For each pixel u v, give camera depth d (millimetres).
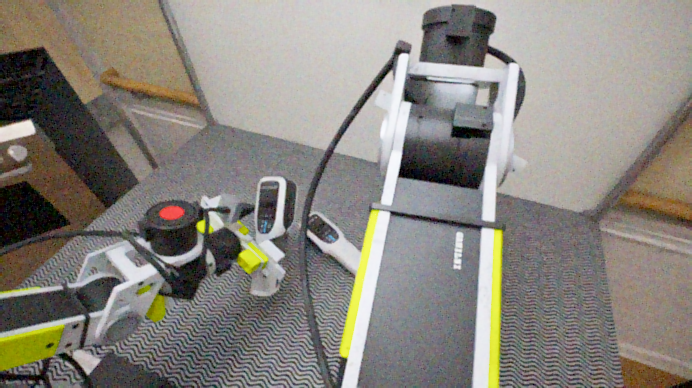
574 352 620
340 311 684
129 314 378
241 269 758
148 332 663
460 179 204
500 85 224
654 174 830
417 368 150
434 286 166
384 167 218
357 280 170
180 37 943
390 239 180
